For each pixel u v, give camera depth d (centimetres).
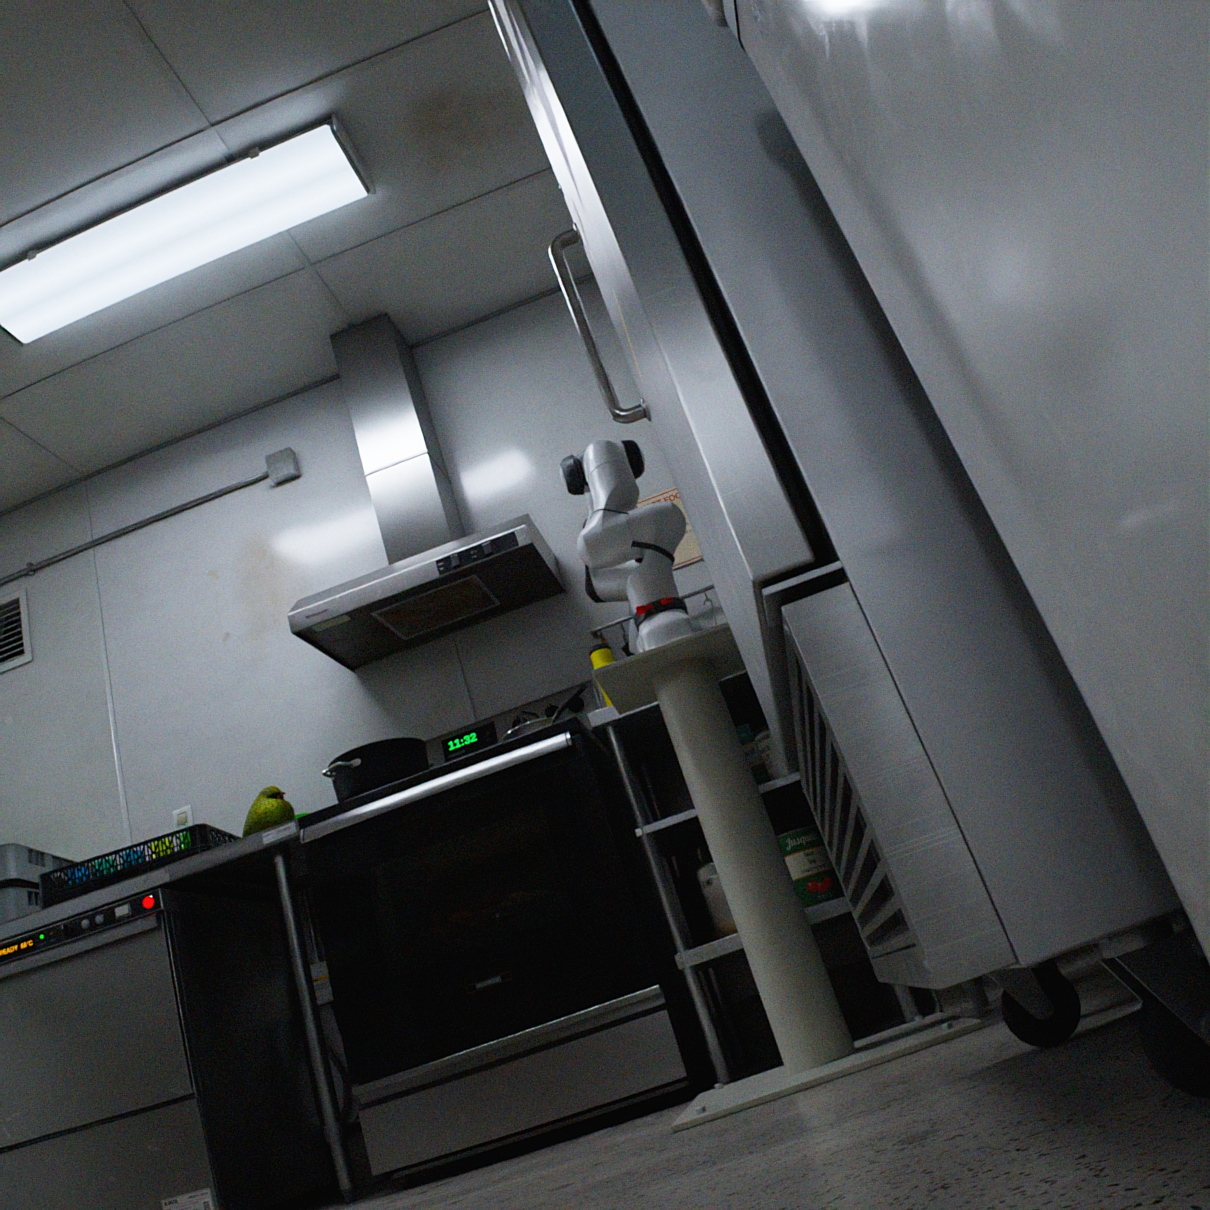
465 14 268.8
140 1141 240.2
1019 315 44.1
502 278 364.1
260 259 323.1
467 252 347.8
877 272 61.9
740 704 279.4
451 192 322.7
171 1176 236.1
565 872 243.6
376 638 327.6
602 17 93.4
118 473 389.7
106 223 286.0
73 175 273.7
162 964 253.5
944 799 65.5
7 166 263.8
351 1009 242.7
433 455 347.0
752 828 202.4
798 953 193.3
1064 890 62.2
